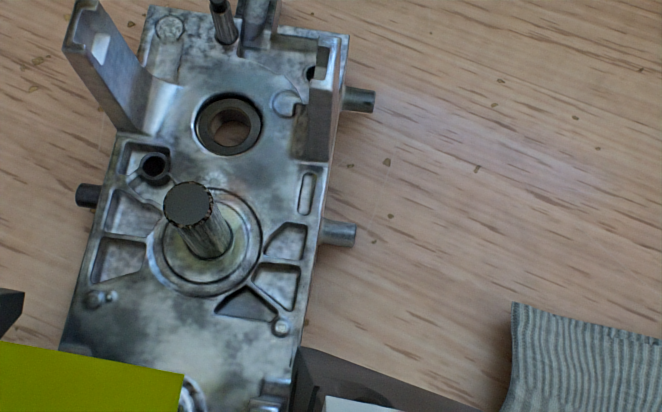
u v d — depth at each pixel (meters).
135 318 0.149
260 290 0.152
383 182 0.175
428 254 0.169
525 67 0.185
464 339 0.163
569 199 0.174
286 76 0.167
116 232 0.160
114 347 0.147
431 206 0.173
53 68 0.182
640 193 0.175
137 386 0.052
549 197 0.174
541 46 0.187
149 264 0.153
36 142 0.176
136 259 0.159
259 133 0.165
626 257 0.170
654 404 0.154
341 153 0.177
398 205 0.173
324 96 0.128
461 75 0.184
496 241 0.171
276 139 0.162
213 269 0.153
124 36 0.185
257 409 0.116
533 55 0.186
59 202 0.171
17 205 0.171
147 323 0.149
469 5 0.190
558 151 0.178
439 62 0.185
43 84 0.181
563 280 0.168
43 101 0.179
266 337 0.148
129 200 0.162
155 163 0.166
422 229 0.171
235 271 0.153
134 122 0.157
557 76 0.184
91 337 0.148
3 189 0.172
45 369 0.052
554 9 0.190
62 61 0.183
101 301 0.150
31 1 0.188
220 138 0.177
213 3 0.155
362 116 0.180
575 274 0.169
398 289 0.167
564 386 0.149
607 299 0.167
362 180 0.175
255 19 0.180
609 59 0.186
